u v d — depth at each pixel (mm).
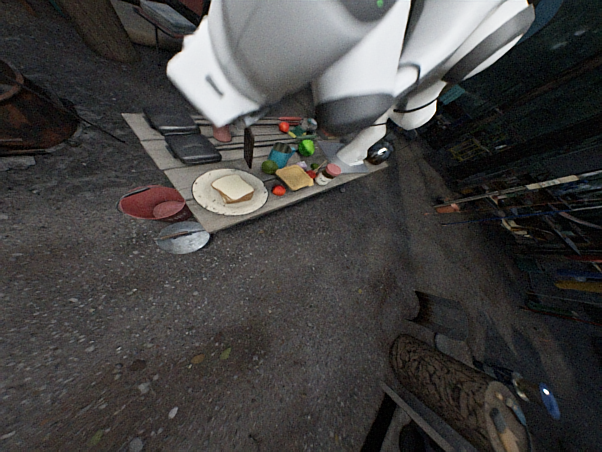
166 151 447
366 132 625
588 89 5206
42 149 830
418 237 2056
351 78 132
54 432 544
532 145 2863
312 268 1229
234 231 1106
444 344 1386
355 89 139
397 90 169
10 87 911
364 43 113
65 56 1174
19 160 811
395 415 881
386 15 75
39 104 799
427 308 1448
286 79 111
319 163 724
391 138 3329
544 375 1843
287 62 95
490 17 212
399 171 2755
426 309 1451
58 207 796
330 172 545
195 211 407
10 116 719
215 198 442
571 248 2635
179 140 434
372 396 1000
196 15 1977
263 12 75
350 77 132
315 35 76
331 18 69
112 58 1318
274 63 98
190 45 117
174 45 1635
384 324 1269
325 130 193
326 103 159
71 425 562
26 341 598
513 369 1669
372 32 80
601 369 2531
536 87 2871
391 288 1467
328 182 627
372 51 117
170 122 448
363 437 889
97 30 1154
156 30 1317
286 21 74
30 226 731
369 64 123
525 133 7359
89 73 1184
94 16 1093
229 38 103
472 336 1633
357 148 699
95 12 1083
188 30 1238
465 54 244
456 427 799
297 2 66
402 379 1056
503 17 208
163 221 886
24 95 743
